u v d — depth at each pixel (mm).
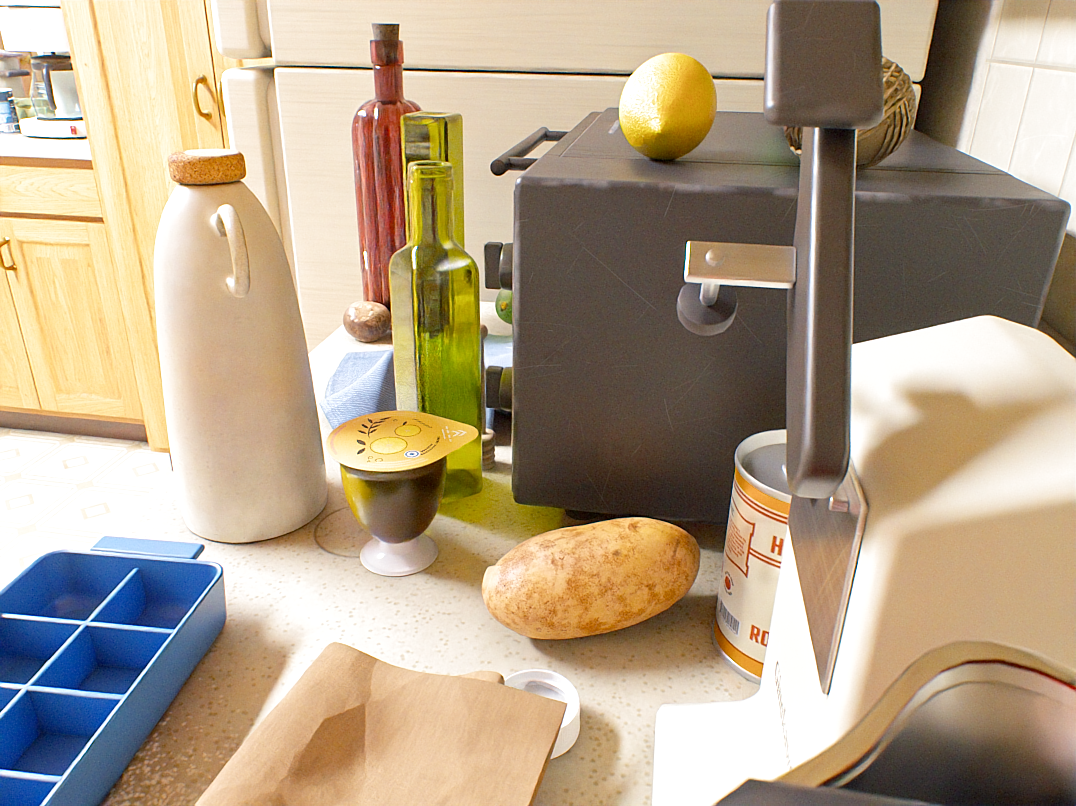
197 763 362
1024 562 191
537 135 718
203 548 451
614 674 416
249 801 324
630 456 492
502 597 413
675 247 436
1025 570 191
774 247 228
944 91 918
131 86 1856
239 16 914
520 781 332
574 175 442
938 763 125
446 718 363
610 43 861
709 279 227
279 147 978
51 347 2375
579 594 409
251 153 976
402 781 341
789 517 307
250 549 508
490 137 922
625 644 436
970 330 268
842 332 200
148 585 445
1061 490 184
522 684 397
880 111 205
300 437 510
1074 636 196
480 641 436
